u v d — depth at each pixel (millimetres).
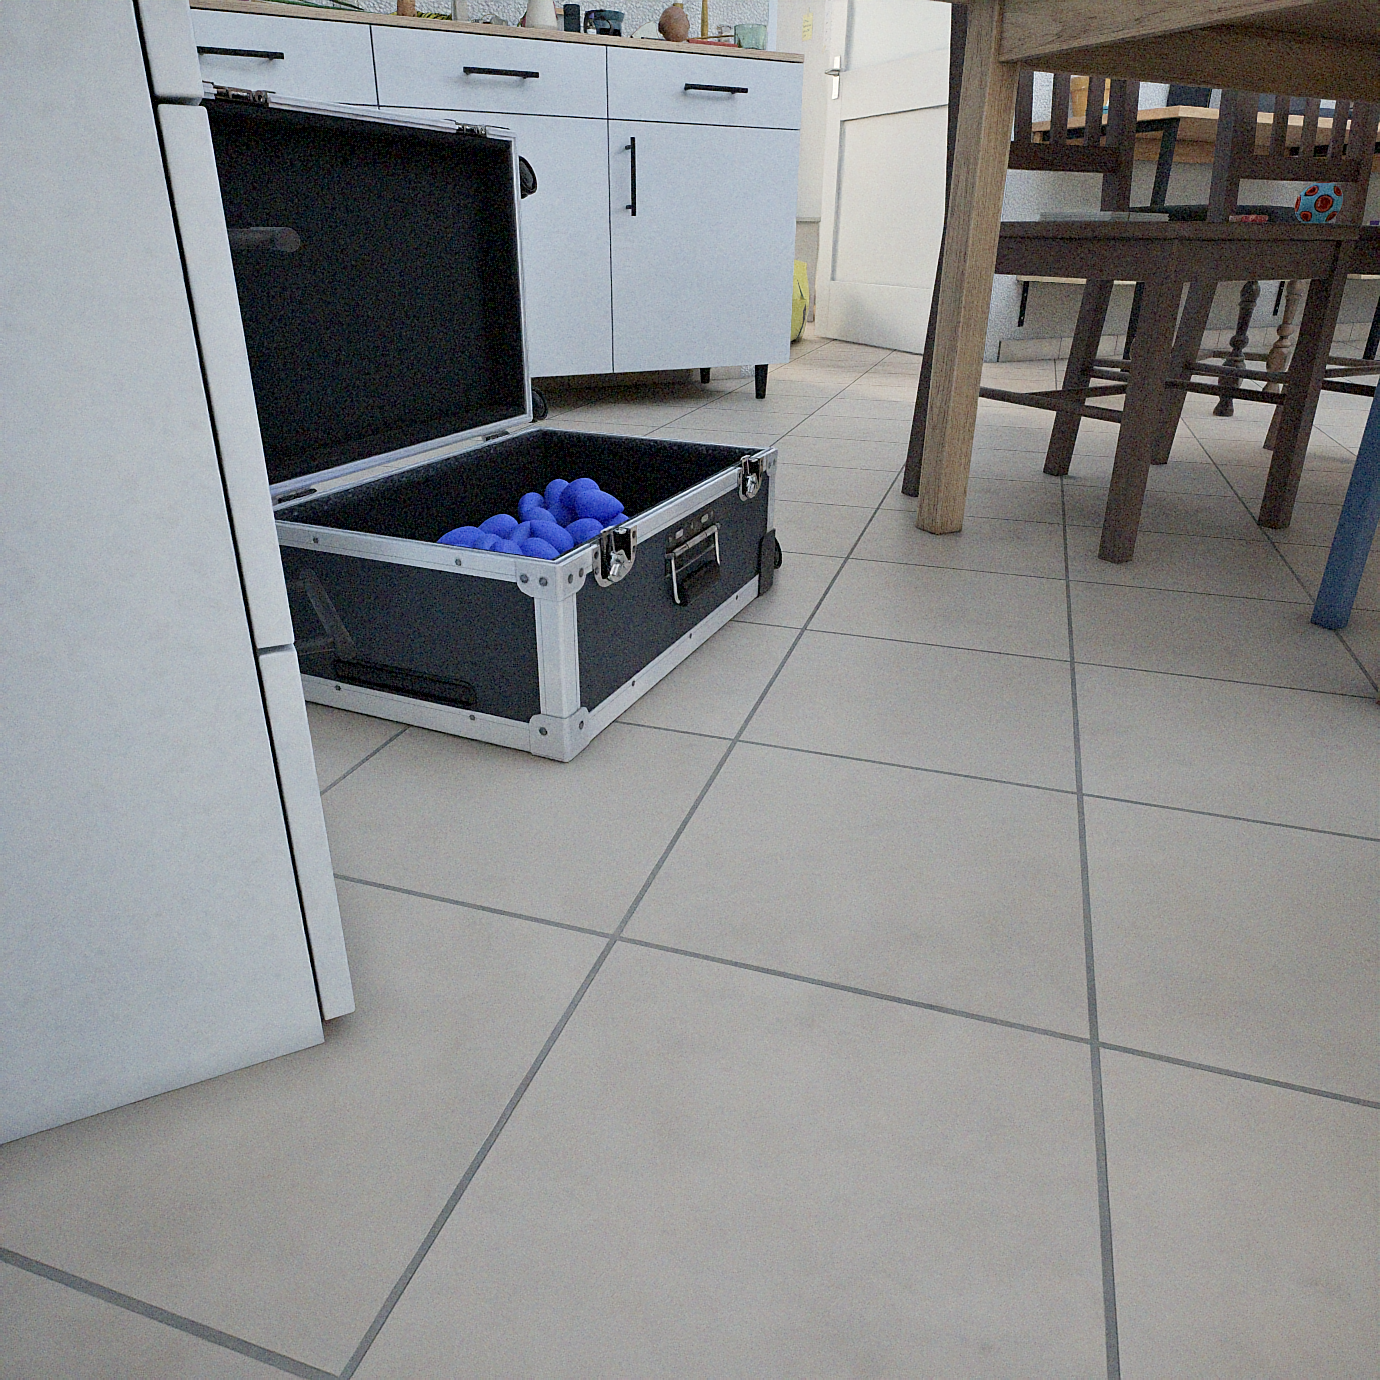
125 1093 550
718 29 2626
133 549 451
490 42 2188
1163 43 1470
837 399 2882
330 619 667
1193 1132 542
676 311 2609
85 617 453
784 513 1718
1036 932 696
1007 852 785
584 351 2538
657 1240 482
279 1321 445
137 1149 527
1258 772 905
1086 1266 471
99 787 483
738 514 1205
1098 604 1310
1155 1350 436
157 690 479
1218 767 913
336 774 888
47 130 384
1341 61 1641
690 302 2617
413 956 668
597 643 924
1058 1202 502
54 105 383
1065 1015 622
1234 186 1864
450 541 1177
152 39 390
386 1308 450
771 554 1334
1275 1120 550
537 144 2308
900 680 1084
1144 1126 545
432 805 842
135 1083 550
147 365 428
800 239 5095
